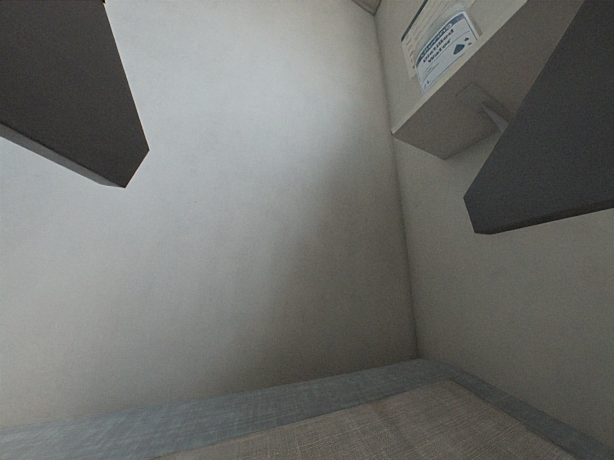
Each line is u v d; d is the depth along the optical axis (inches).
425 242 16.18
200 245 11.12
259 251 12.45
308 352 11.67
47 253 8.33
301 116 18.04
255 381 10.08
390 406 7.00
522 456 5.11
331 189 16.64
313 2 26.90
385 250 16.99
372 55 29.05
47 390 7.11
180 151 12.34
